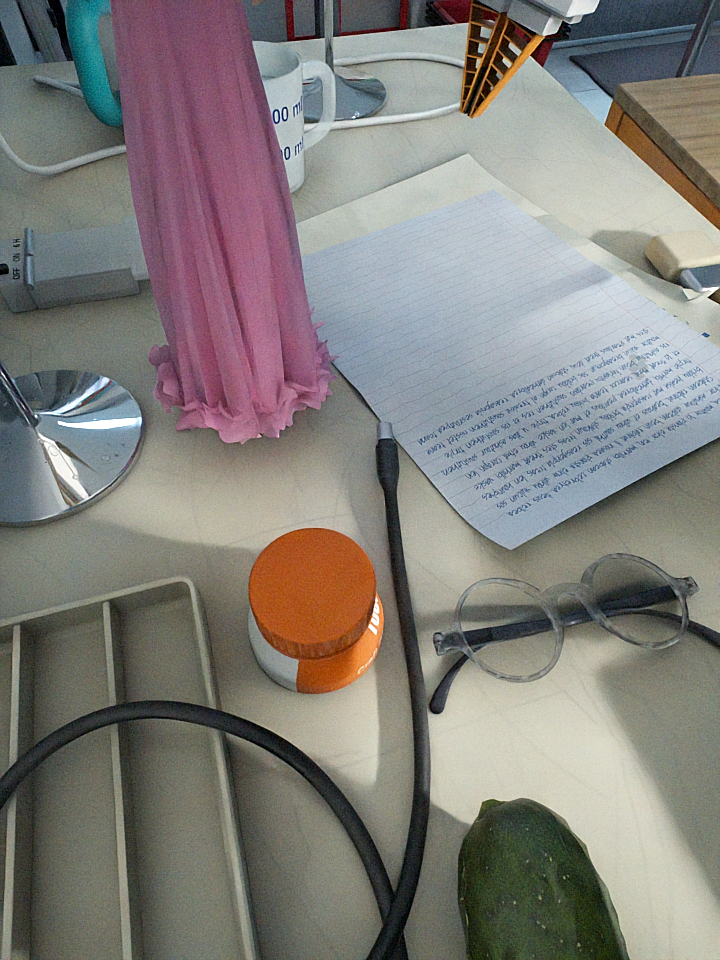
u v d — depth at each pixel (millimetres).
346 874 234
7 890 214
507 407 372
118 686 259
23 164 489
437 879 234
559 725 267
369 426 363
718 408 373
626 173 532
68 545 314
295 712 268
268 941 223
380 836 242
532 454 351
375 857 232
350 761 257
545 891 192
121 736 247
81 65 476
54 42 647
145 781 249
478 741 262
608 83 2549
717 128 642
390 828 243
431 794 250
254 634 266
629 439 357
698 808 250
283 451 351
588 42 2797
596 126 580
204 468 343
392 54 653
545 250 465
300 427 362
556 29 450
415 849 232
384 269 449
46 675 273
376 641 268
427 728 259
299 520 324
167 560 309
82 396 361
